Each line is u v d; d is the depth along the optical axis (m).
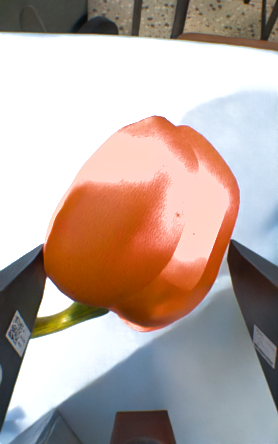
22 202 0.169
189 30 1.047
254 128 0.181
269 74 0.184
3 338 0.089
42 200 0.170
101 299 0.098
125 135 0.110
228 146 0.180
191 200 0.103
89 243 0.094
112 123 0.177
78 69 0.176
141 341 0.161
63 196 0.106
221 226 0.105
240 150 0.180
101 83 0.177
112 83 0.178
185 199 0.101
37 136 0.174
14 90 0.174
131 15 1.045
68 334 0.160
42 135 0.175
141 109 0.178
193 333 0.163
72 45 0.179
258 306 0.101
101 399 0.155
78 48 0.178
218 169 0.108
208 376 0.160
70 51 0.177
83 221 0.095
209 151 0.112
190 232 0.102
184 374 0.160
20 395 0.153
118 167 0.098
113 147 0.105
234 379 0.160
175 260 0.101
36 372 0.155
